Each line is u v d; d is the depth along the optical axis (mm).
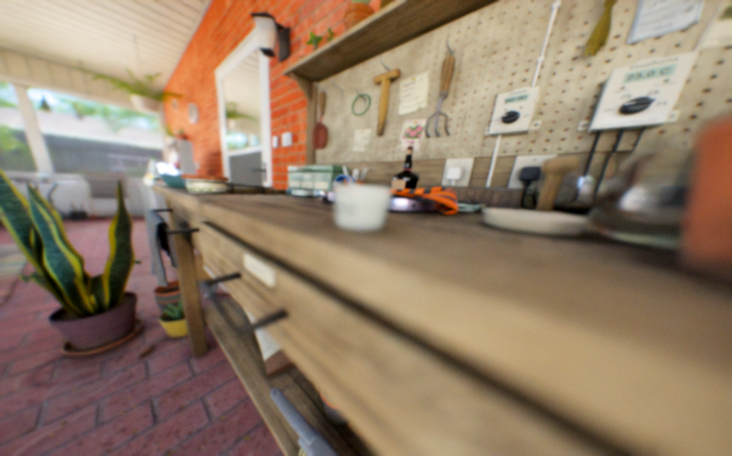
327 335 131
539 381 51
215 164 2087
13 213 631
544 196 235
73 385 669
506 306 54
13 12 1792
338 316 120
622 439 60
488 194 343
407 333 99
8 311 995
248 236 164
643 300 61
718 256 76
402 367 94
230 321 151
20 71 2441
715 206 77
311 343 146
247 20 1261
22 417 575
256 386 520
